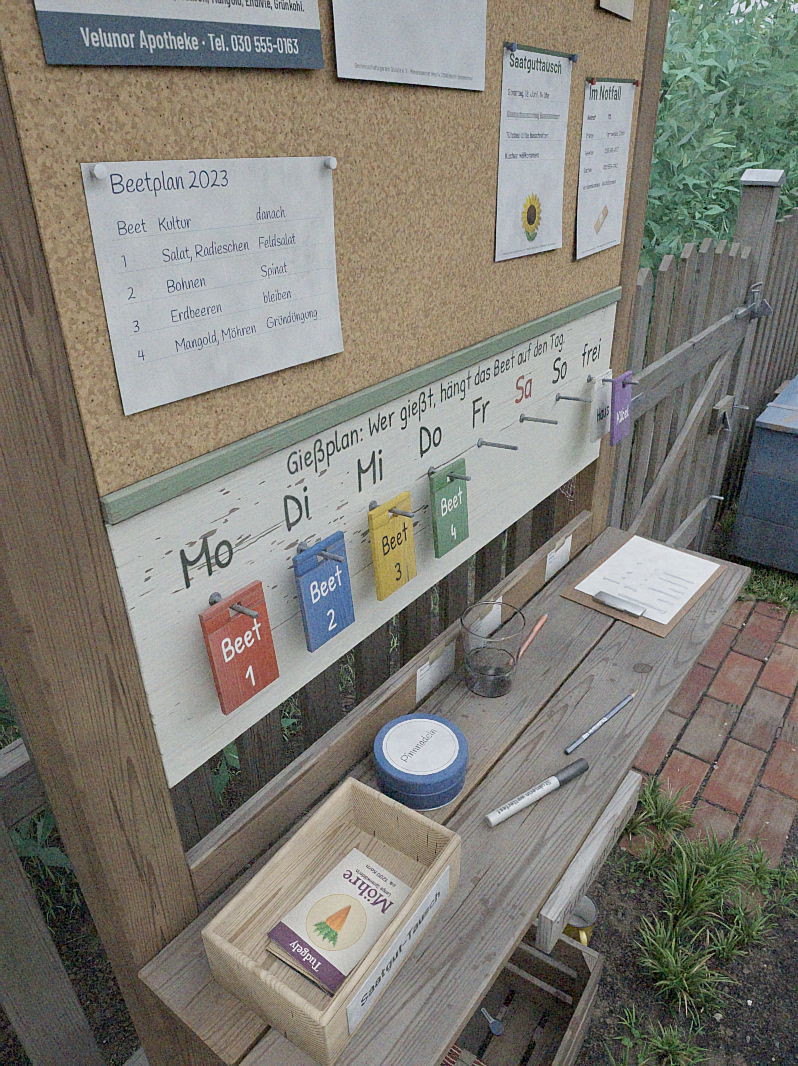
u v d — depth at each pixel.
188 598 0.566
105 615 0.506
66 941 1.523
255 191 0.507
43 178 0.393
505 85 0.705
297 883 0.688
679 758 1.935
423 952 0.643
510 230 0.783
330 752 0.789
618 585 1.140
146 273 0.459
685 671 0.967
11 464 0.423
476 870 0.714
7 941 0.712
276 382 0.576
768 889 1.596
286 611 0.666
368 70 0.552
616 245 1.019
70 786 0.538
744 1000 1.391
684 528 2.373
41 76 0.377
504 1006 1.390
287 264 0.549
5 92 0.366
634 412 1.651
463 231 0.719
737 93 3.388
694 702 2.120
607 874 1.641
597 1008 1.387
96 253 0.429
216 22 0.443
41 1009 0.772
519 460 0.963
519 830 0.754
